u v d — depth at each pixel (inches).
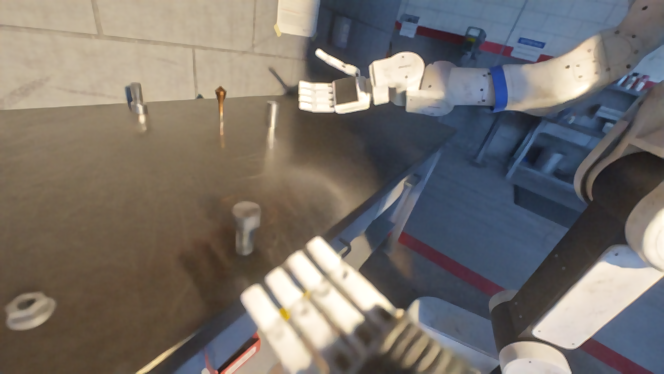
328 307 6.93
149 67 24.78
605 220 17.30
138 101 22.12
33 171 13.49
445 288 60.01
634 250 14.82
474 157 152.18
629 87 116.71
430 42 159.86
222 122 25.17
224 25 28.79
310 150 24.41
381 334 6.10
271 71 37.25
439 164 132.68
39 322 7.97
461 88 20.97
